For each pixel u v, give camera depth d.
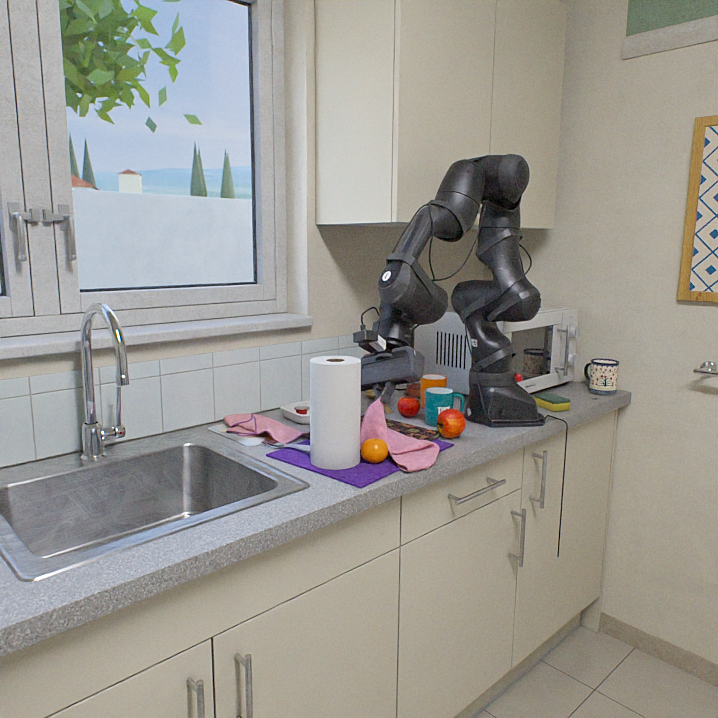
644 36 1.889
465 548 1.557
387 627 1.381
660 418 2.002
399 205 1.582
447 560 1.509
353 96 1.642
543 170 2.027
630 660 2.084
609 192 2.038
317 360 1.322
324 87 1.721
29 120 1.358
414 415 1.753
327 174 1.754
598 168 2.056
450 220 1.414
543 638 1.932
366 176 1.641
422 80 1.579
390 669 1.410
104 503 1.358
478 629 1.654
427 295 1.374
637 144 1.956
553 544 1.892
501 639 1.748
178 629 1.004
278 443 1.469
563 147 2.137
